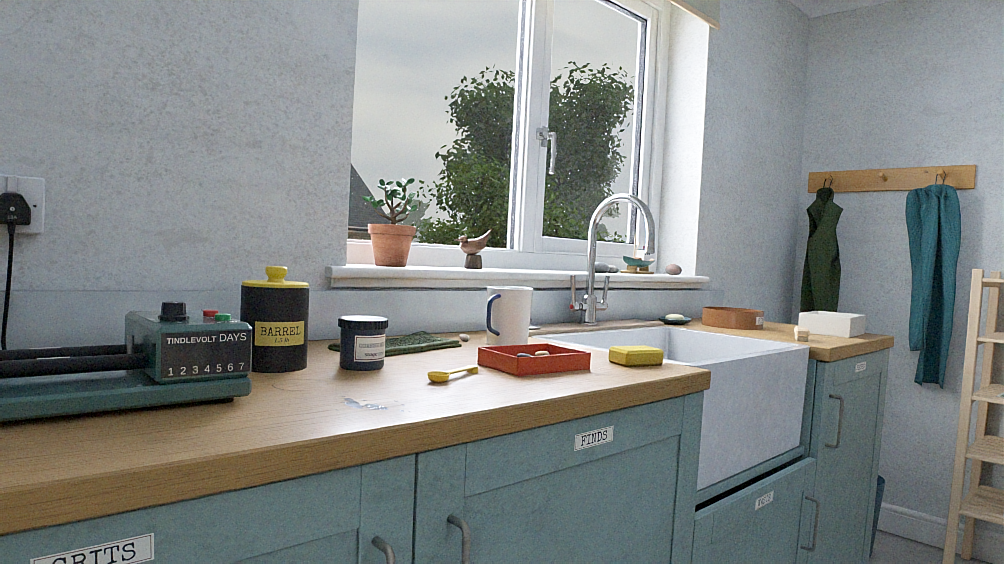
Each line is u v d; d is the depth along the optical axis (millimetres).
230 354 713
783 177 2747
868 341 1766
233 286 1160
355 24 1291
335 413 710
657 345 1839
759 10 2498
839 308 2752
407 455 702
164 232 1071
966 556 2337
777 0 2605
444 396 825
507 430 791
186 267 1100
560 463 883
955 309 2424
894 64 2583
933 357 2472
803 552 1568
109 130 1001
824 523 1670
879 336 1907
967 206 2394
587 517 941
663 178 2380
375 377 922
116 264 1023
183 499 530
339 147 1288
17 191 898
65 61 950
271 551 597
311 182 1252
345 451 634
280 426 646
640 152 2331
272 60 1178
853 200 2709
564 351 1135
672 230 2351
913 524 2509
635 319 1964
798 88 2800
